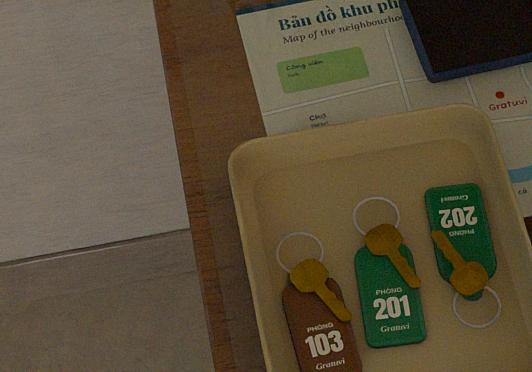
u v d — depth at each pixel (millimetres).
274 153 811
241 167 806
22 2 1156
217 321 769
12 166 1378
